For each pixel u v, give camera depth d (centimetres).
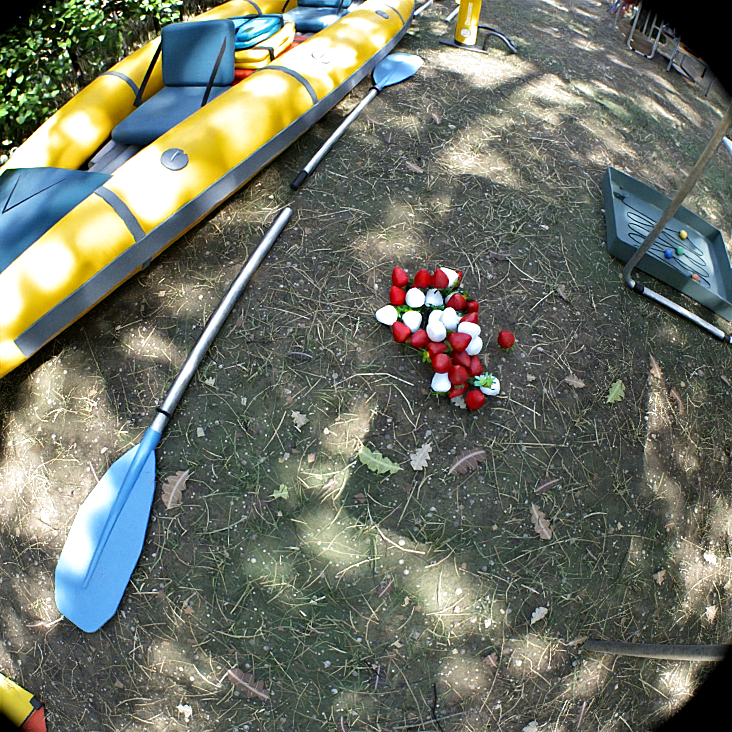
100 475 76.3
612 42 221.2
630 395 83.4
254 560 70.6
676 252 102.1
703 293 91.4
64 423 81.5
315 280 95.8
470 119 129.5
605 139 131.9
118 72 111.7
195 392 84.8
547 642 60.2
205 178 86.1
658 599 62.4
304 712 57.7
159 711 55.9
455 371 76.6
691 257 103.1
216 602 66.9
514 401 83.1
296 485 76.7
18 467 76.5
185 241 102.9
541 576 67.5
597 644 52.8
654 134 141.8
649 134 140.7
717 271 101.4
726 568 62.3
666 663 54.6
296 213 106.2
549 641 61.8
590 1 339.2
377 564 70.3
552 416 81.8
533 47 178.5
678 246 101.1
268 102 93.8
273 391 84.8
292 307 93.3
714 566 63.2
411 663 61.9
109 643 61.5
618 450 77.8
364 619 65.9
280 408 83.2
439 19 189.5
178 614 65.5
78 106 101.9
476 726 55.0
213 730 55.0
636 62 202.9
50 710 51.9
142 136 107.2
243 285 93.2
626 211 110.1
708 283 98.4
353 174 112.8
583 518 71.9
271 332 90.4
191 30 99.2
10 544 68.1
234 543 71.9
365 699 58.9
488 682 59.2
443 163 115.7
